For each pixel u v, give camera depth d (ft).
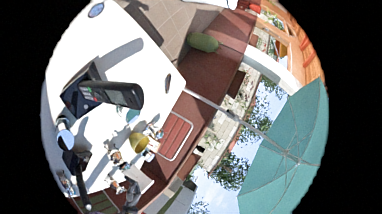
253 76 12.820
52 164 0.279
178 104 5.979
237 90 5.427
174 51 5.263
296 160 2.577
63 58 0.307
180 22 4.179
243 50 5.334
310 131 2.131
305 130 2.560
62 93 0.400
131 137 1.584
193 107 5.759
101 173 1.289
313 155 1.296
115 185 1.380
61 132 0.406
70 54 0.365
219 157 12.738
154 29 3.397
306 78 3.686
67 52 0.319
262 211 2.084
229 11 6.035
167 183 5.483
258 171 4.767
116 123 1.274
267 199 2.531
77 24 0.221
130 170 1.941
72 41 0.304
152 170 5.864
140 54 1.069
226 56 5.657
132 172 1.923
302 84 3.987
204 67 5.895
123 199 2.834
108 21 0.500
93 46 0.546
